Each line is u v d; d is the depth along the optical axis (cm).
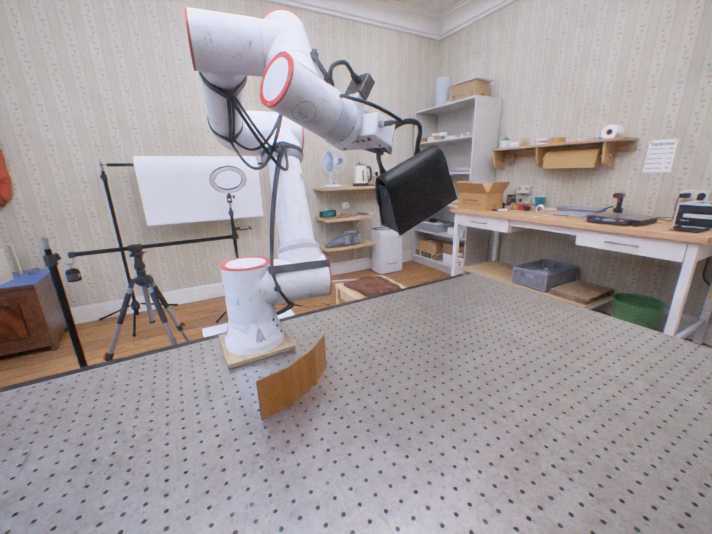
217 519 41.1
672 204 212.2
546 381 66.2
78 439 54.3
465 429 54.4
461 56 339.7
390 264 364.1
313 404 61.2
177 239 280.6
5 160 218.2
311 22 292.1
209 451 51.3
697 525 39.1
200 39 44.7
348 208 351.0
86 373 72.7
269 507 42.5
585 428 54.0
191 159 252.1
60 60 219.7
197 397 64.2
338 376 69.5
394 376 69.0
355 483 45.5
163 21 241.3
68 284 250.8
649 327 195.9
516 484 44.8
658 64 207.4
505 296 110.8
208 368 73.5
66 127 229.1
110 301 266.7
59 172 232.9
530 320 92.9
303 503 42.9
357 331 88.9
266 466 48.4
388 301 109.0
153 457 50.5
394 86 348.3
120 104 240.5
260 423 56.9
